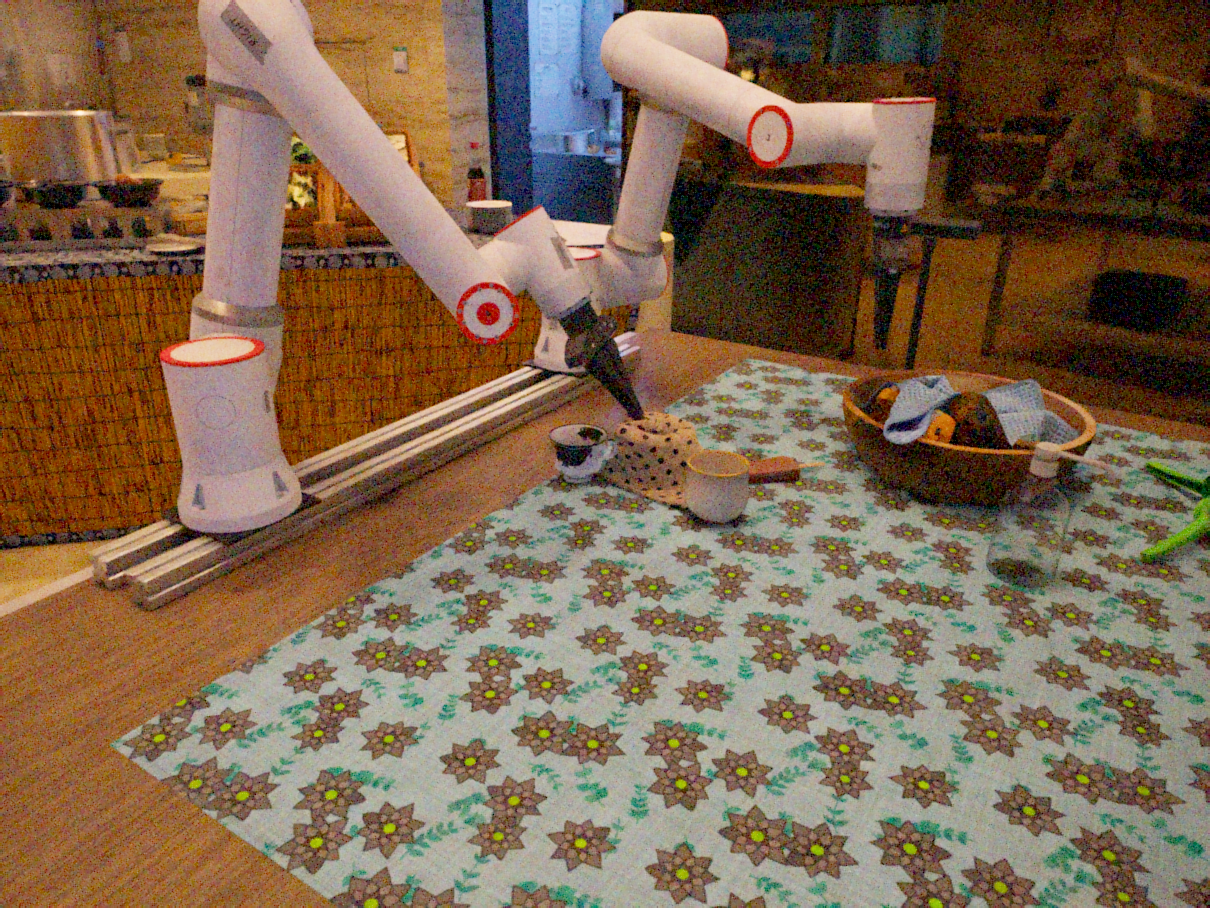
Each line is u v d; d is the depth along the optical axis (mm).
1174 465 1376
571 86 6083
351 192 994
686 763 772
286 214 2570
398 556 1099
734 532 1162
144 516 2658
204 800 728
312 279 2537
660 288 1722
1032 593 1031
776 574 1065
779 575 1063
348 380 2675
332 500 1177
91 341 2448
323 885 653
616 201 5246
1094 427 1241
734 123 1187
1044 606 1006
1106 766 773
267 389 1059
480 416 1447
